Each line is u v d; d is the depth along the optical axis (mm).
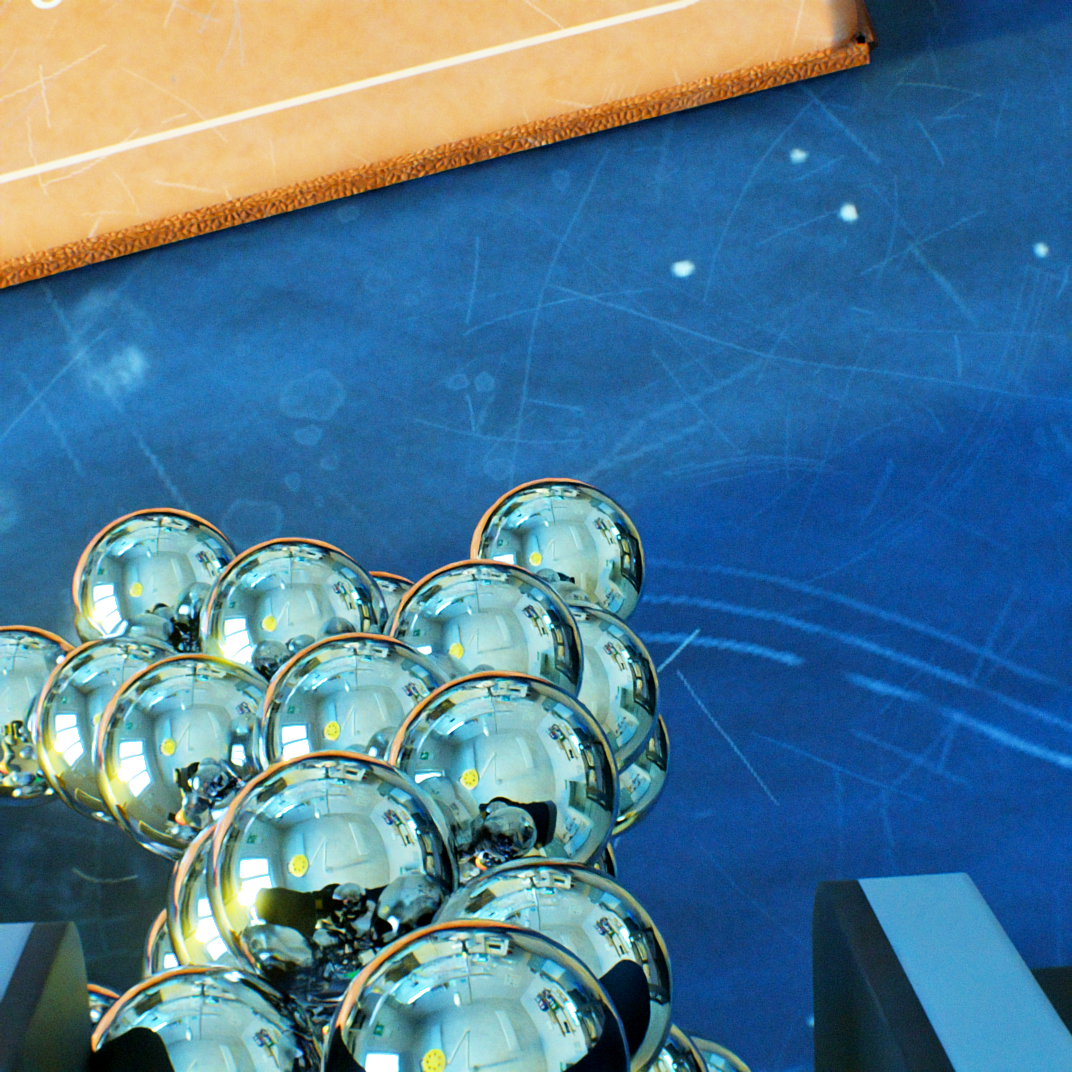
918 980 114
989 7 459
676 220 447
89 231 428
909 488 438
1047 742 429
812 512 436
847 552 435
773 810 424
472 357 439
